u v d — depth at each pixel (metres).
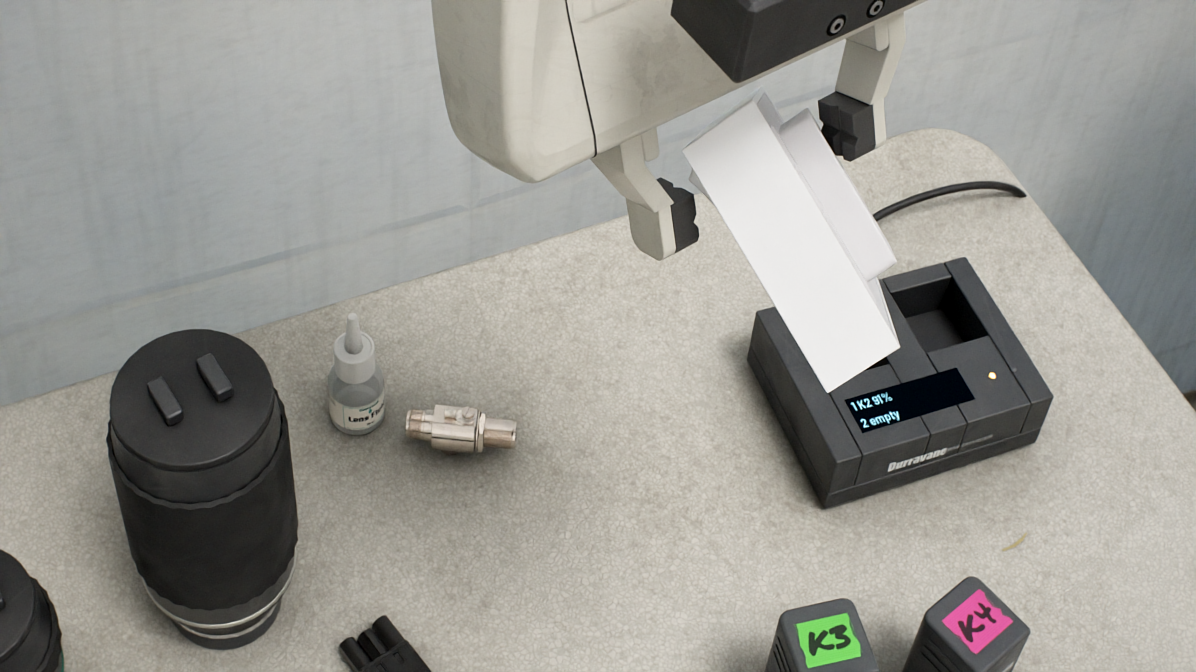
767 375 0.930
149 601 0.831
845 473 0.876
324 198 1.037
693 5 0.436
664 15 0.488
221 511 0.720
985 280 1.013
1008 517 0.903
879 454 0.875
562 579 0.859
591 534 0.878
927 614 0.774
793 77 1.153
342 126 1.003
